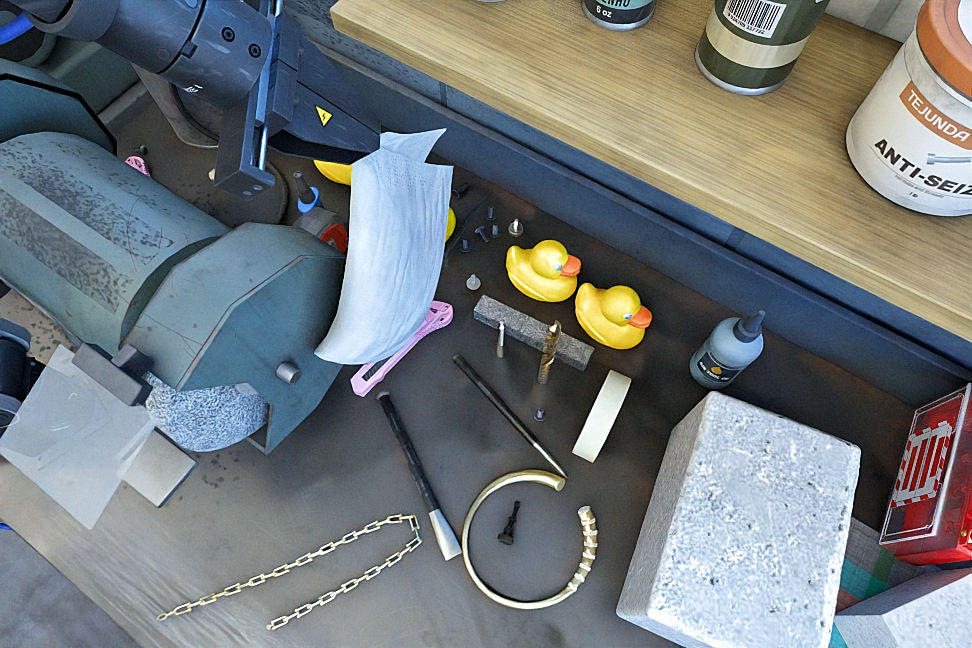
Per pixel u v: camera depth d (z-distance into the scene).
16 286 0.557
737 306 0.739
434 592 0.619
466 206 0.825
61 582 1.457
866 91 0.412
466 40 0.436
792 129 0.398
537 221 0.813
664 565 0.498
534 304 0.760
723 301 0.747
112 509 0.656
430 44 0.434
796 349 0.731
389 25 0.443
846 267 0.360
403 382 0.716
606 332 0.703
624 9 0.424
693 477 0.528
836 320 0.659
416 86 0.808
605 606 0.612
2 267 0.551
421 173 0.489
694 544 0.504
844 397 0.705
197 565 0.631
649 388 0.711
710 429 0.546
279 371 0.540
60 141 0.580
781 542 0.504
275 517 0.651
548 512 0.652
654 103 0.408
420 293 0.564
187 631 0.605
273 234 0.505
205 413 0.518
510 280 0.775
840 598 0.612
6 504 0.659
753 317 0.592
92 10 0.264
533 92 0.413
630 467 0.672
